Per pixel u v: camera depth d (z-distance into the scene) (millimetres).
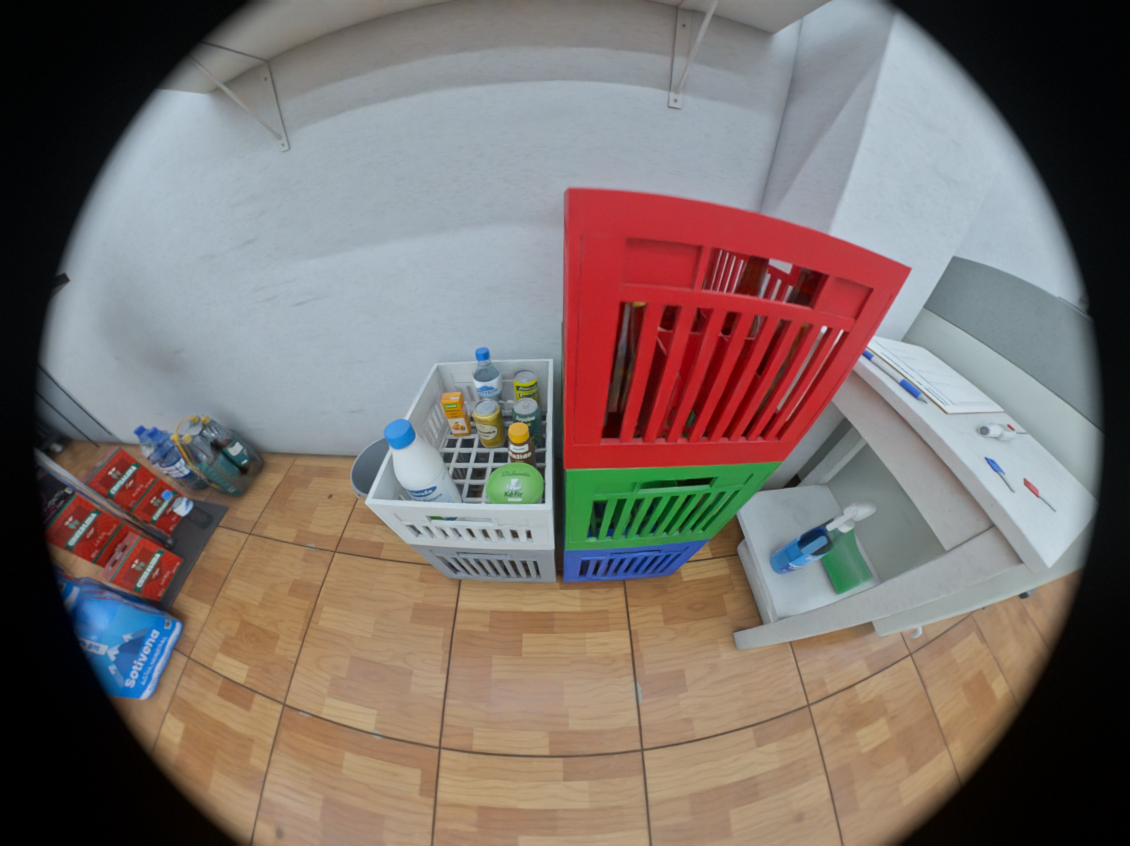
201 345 559
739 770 348
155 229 300
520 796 337
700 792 328
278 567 628
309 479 881
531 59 271
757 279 285
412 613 607
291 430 865
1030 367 194
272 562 635
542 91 310
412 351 672
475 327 637
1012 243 317
